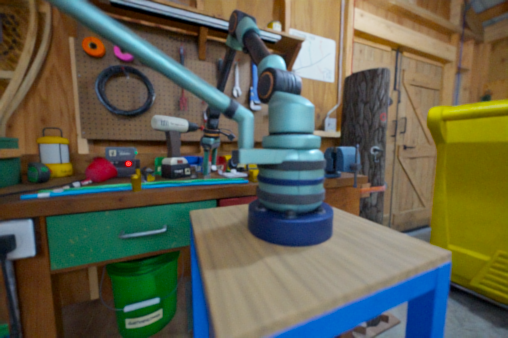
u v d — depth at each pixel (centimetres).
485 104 113.0
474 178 118.7
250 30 48.0
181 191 59.6
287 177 33.9
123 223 55.3
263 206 37.8
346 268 27.0
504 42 238.6
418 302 32.6
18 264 48.8
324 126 162.0
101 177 70.0
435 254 30.6
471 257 120.5
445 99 234.4
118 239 55.2
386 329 109.3
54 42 99.1
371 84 98.9
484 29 250.8
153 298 84.2
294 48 129.6
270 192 35.7
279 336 19.4
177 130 82.8
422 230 242.9
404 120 215.4
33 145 99.4
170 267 89.6
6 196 51.7
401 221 226.0
